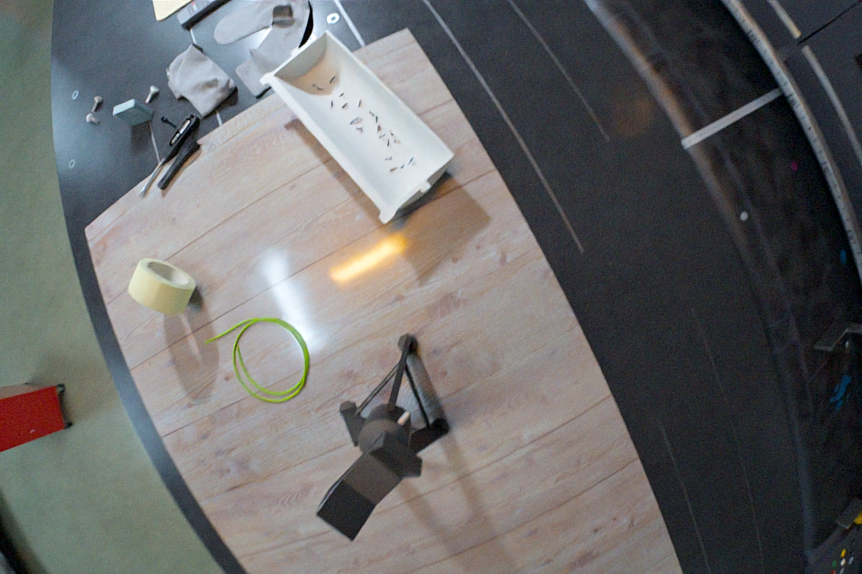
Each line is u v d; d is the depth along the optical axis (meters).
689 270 0.547
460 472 0.523
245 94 0.568
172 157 0.560
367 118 0.556
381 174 0.535
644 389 0.533
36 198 1.492
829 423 0.522
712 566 0.502
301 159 0.557
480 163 0.557
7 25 1.615
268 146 0.559
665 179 0.558
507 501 0.519
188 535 1.366
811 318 0.540
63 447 1.386
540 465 0.523
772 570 0.495
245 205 0.552
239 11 0.579
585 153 0.560
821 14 0.337
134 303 0.539
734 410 0.529
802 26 0.382
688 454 0.523
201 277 0.543
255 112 0.563
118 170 0.559
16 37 1.598
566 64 0.572
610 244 0.550
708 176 0.580
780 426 0.524
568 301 0.543
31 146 1.518
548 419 0.529
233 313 0.539
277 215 0.550
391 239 0.548
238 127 0.561
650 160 0.560
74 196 0.555
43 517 1.338
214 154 0.558
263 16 0.571
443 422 0.523
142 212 0.551
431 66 0.569
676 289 0.545
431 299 0.542
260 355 0.535
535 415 0.529
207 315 0.539
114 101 0.570
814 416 0.524
